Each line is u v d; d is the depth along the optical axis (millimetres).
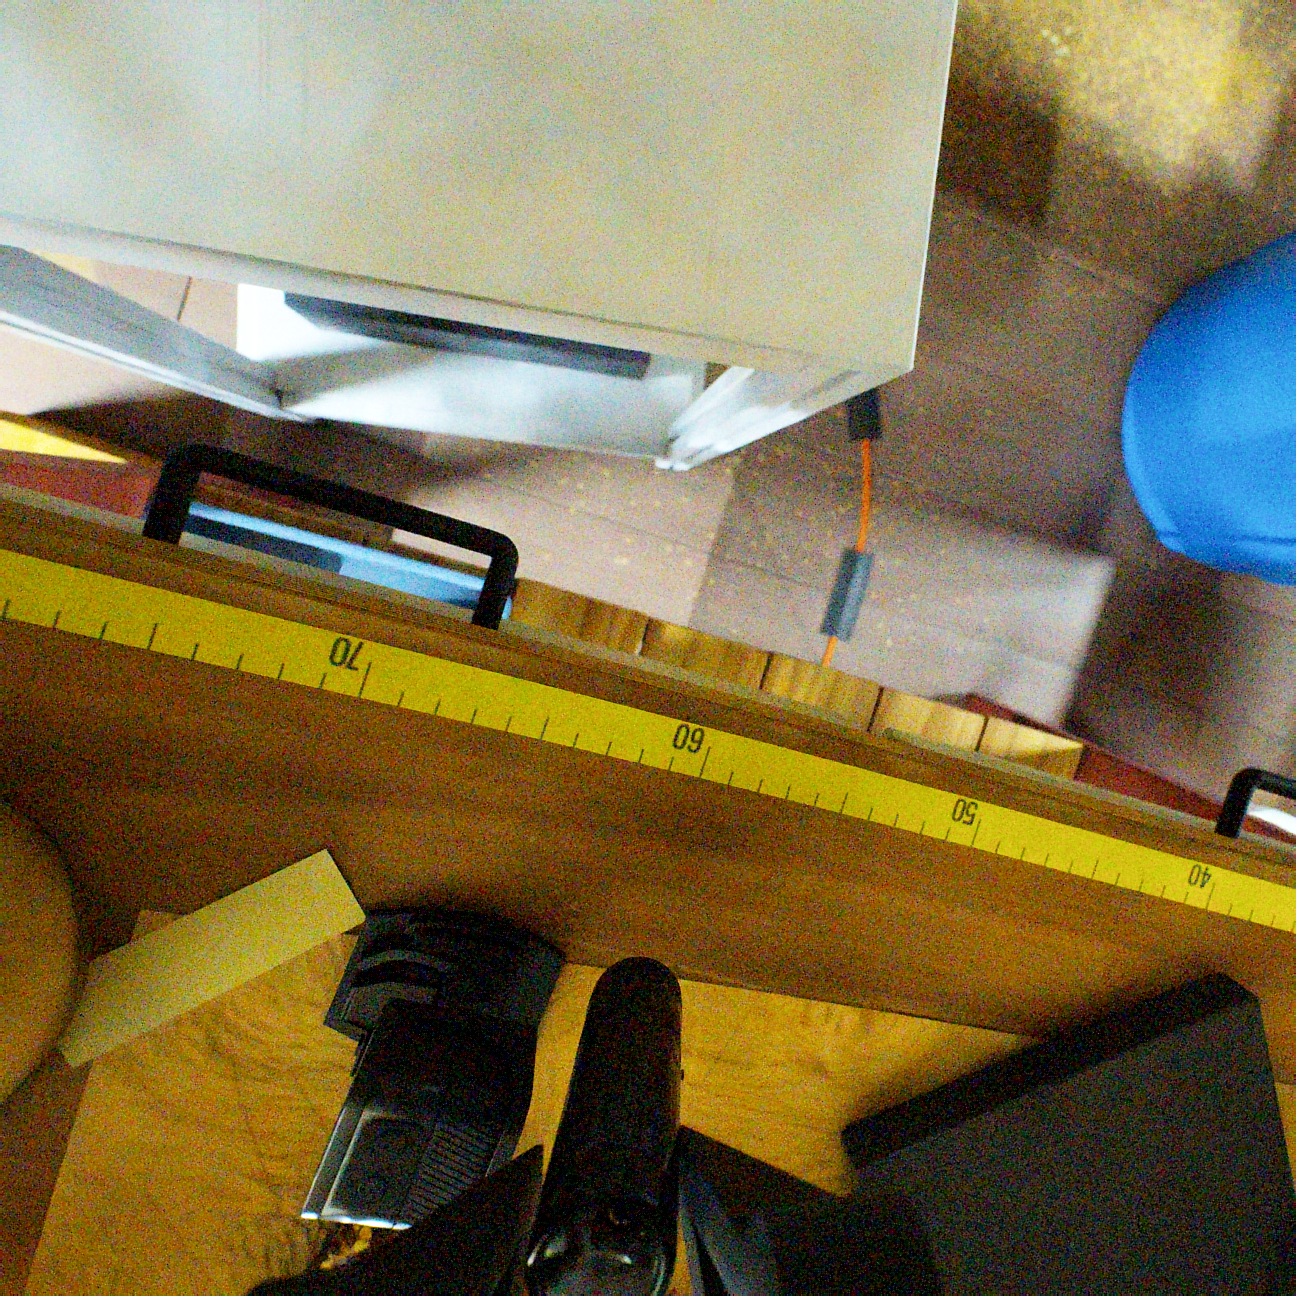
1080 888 285
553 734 236
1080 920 286
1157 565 1277
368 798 227
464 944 228
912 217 341
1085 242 1187
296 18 284
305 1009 229
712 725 247
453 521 309
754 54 319
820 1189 127
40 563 204
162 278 934
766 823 255
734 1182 132
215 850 220
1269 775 410
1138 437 1185
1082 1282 279
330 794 225
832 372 366
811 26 323
